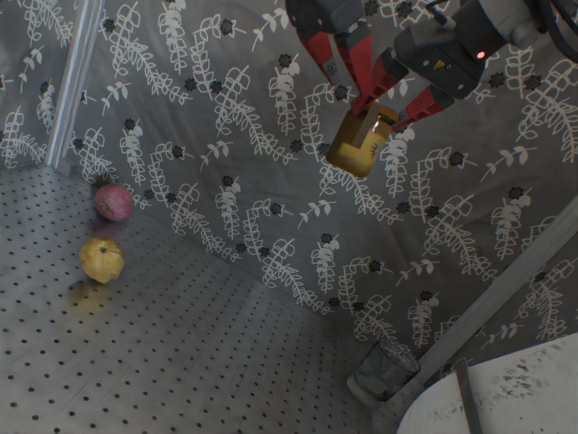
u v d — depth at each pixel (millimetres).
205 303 723
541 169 673
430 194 731
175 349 591
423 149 705
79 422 427
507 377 177
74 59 770
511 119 656
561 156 659
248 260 876
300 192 788
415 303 822
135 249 761
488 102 654
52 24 691
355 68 452
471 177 704
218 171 812
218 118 770
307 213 802
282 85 719
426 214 747
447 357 822
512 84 637
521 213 707
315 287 863
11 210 678
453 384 201
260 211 824
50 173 849
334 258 826
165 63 753
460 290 788
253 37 700
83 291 597
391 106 690
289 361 698
